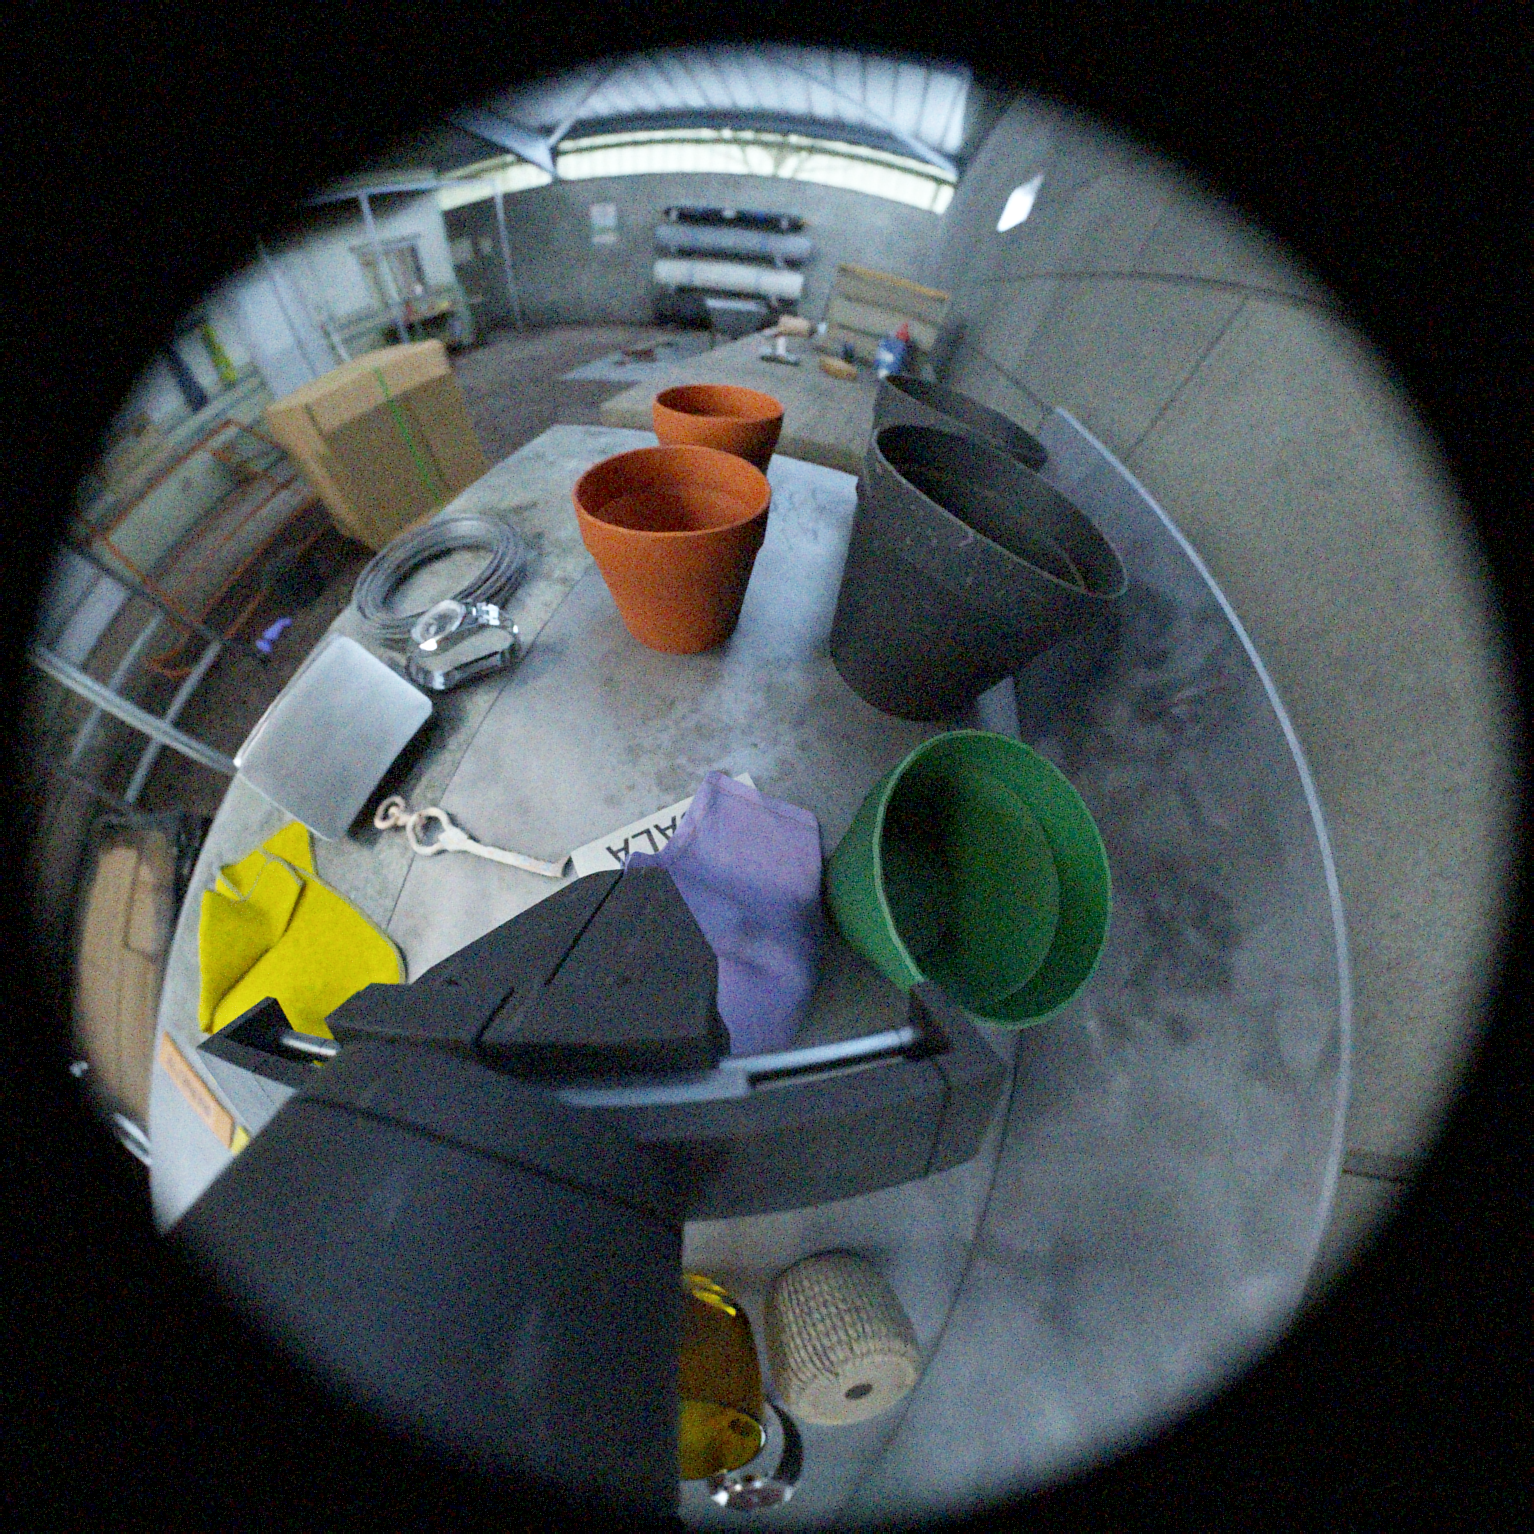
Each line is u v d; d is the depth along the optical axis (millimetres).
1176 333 115
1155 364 148
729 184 1838
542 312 3489
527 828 199
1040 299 301
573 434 376
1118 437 210
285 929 140
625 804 215
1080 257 186
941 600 162
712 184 1834
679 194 1952
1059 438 262
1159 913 137
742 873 207
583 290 3235
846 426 496
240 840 149
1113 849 176
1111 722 195
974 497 218
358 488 871
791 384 566
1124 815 173
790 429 453
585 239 2446
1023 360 373
